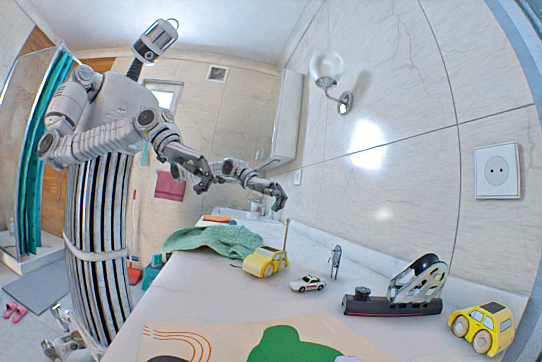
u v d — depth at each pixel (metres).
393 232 0.416
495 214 0.177
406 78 0.407
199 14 1.287
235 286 0.297
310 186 0.947
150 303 0.189
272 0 1.123
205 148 1.903
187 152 0.378
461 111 0.256
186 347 0.133
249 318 0.209
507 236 0.146
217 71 2.042
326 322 0.210
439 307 0.190
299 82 1.253
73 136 0.330
